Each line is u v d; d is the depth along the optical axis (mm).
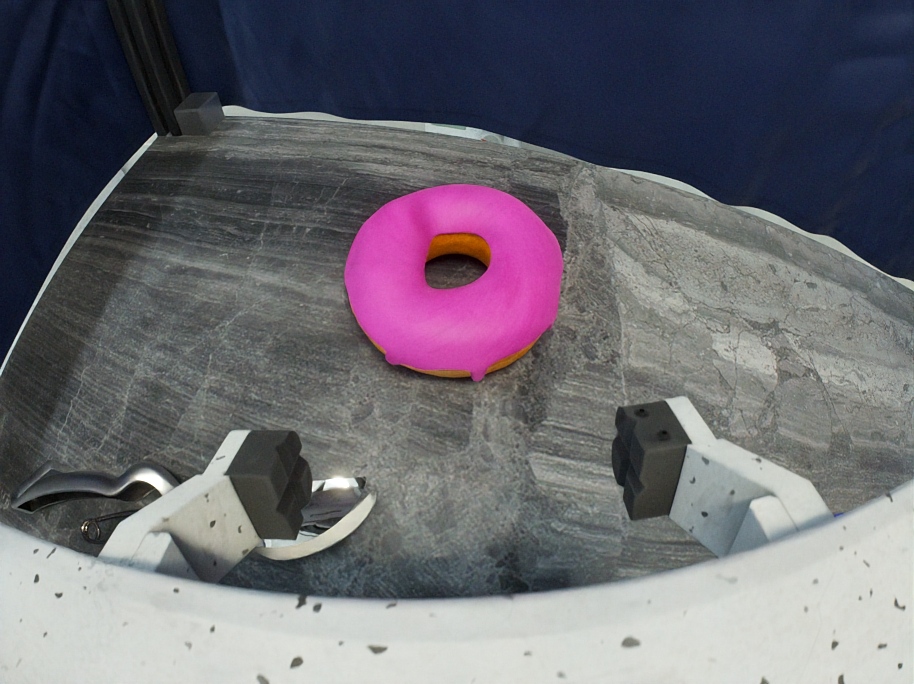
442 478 193
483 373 198
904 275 259
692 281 248
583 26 217
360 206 271
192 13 254
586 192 281
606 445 200
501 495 190
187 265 250
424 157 294
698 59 211
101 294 240
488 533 182
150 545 59
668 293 243
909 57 122
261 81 300
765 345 227
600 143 280
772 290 247
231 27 261
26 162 203
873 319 239
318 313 234
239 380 214
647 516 80
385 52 267
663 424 78
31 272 231
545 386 215
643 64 223
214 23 264
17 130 184
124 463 189
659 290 244
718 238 267
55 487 157
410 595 168
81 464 186
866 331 234
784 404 208
